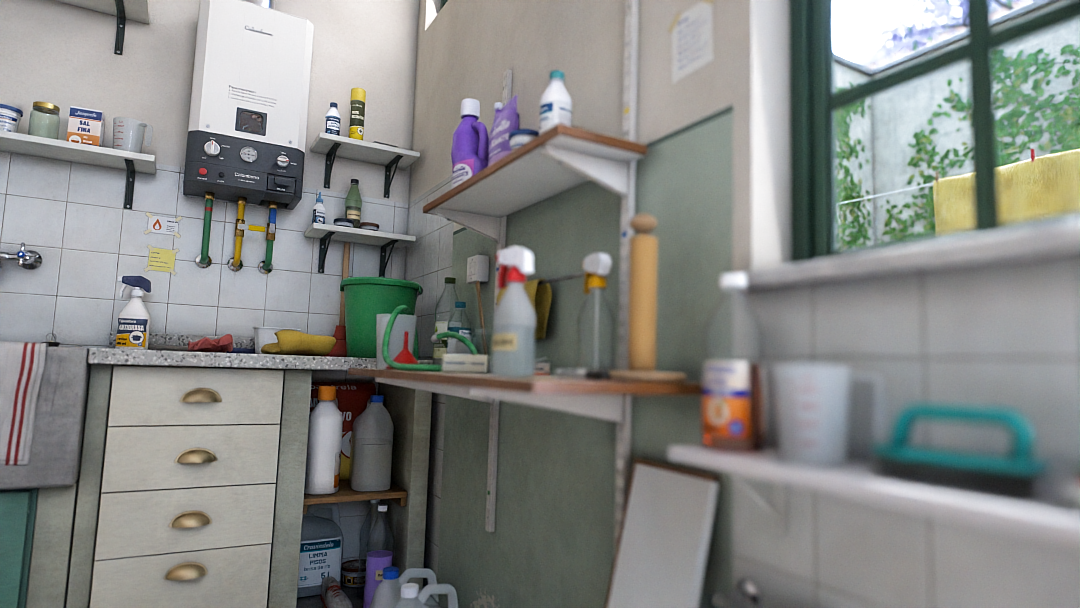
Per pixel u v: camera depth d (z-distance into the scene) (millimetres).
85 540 1627
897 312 781
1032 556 640
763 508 933
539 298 1533
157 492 1699
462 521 1875
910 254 727
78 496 1626
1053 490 629
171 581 1700
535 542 1497
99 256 2062
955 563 702
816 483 692
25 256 1865
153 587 1679
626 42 1307
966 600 689
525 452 1574
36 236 1984
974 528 688
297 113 2179
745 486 875
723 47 1080
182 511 1724
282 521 1860
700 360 1070
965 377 708
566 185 1433
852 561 807
